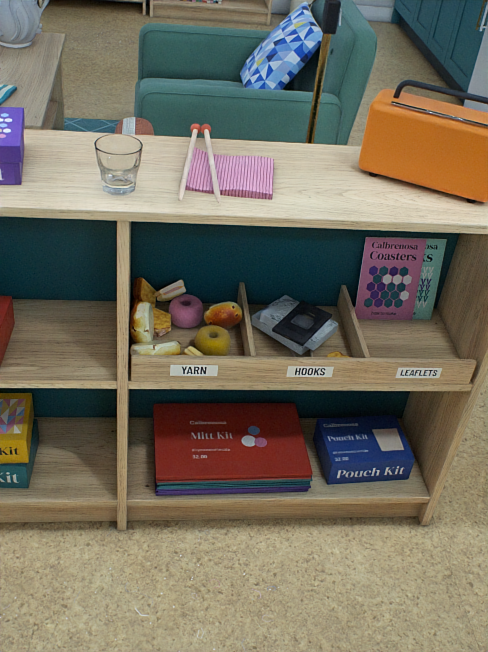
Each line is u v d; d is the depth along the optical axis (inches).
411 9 206.88
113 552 73.96
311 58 121.04
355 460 76.42
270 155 62.78
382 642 69.34
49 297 71.77
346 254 71.95
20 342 66.71
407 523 80.22
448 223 56.80
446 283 74.63
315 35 110.64
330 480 77.24
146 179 57.46
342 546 77.13
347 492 77.08
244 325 68.58
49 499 72.79
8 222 66.53
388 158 59.72
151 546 74.91
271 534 77.43
